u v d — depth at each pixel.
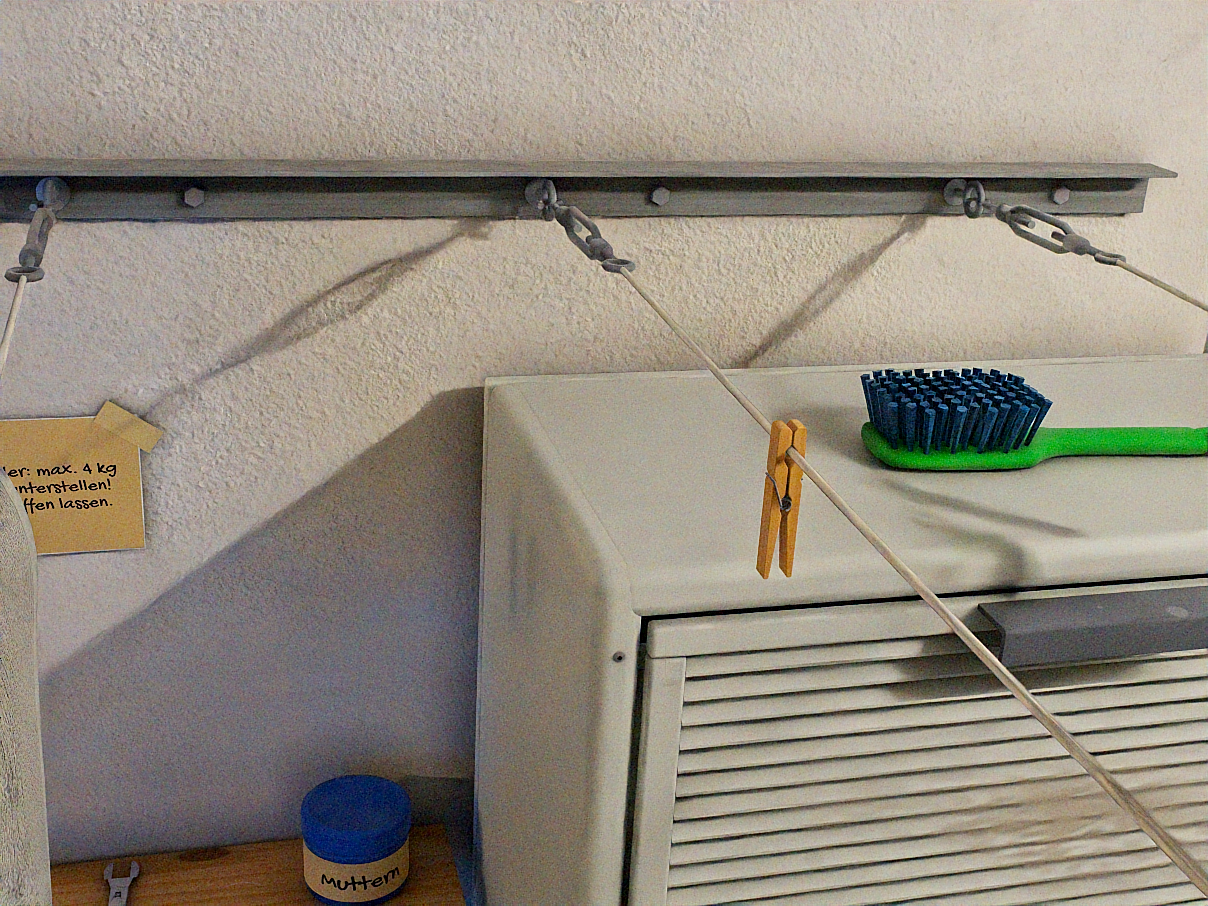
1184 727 0.976
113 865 1.195
